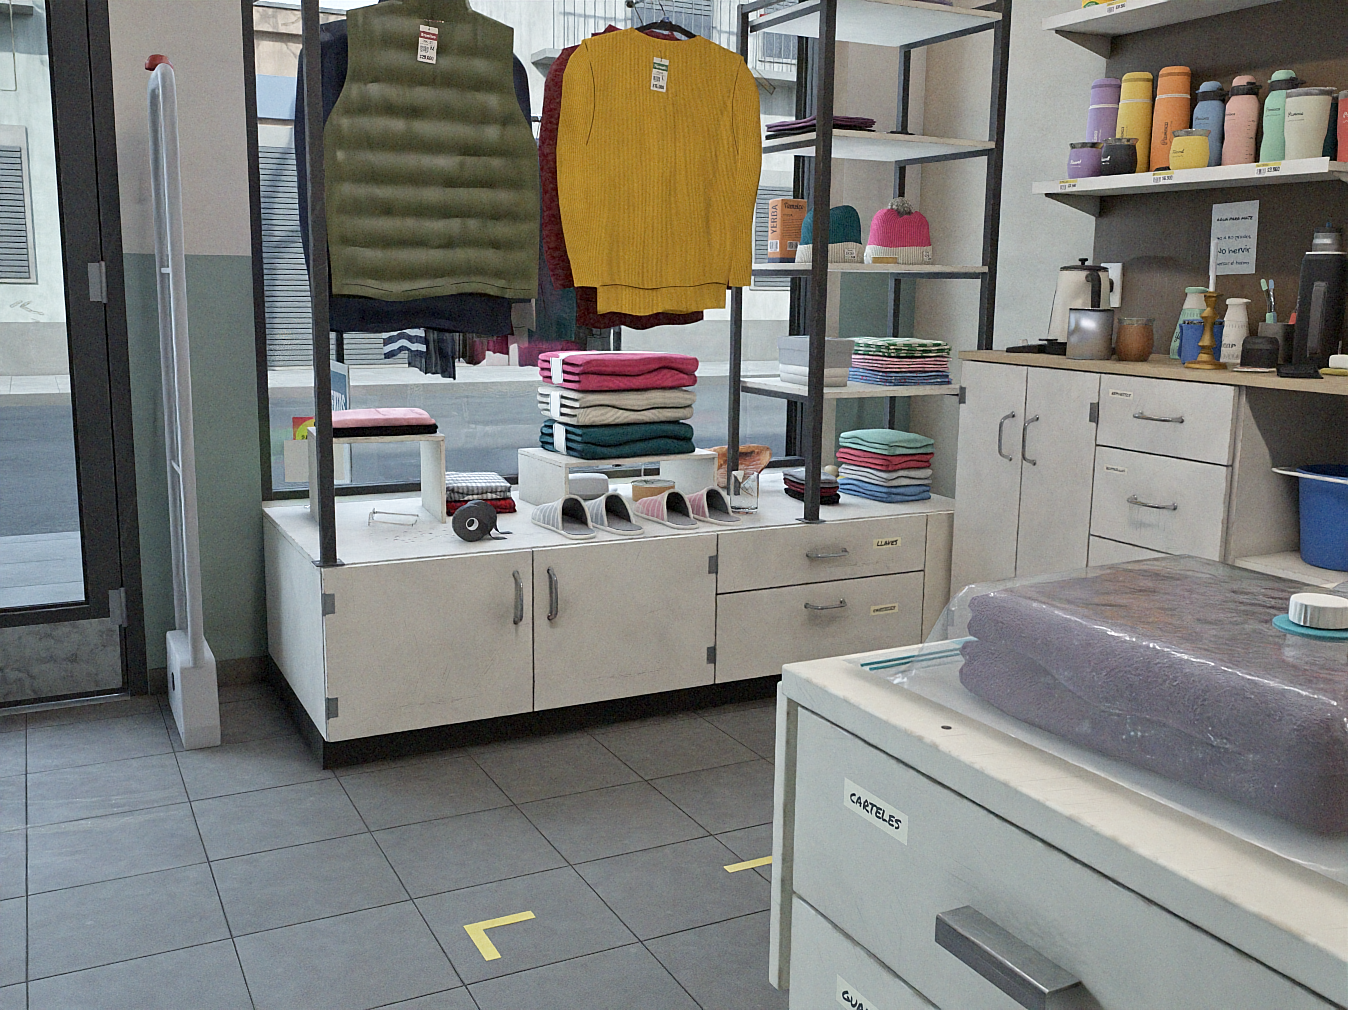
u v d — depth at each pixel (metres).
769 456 3.663
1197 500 2.630
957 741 0.928
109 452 3.096
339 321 2.906
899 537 3.303
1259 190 2.944
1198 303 3.016
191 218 3.094
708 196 3.158
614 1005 1.877
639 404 3.268
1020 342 3.218
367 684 2.706
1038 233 3.609
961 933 0.869
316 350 2.562
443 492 3.089
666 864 2.331
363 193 2.756
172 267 2.700
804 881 1.106
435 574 2.737
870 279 4.037
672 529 3.068
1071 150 3.184
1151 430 2.726
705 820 2.523
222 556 3.253
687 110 3.088
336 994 1.896
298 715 2.989
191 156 3.072
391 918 2.123
